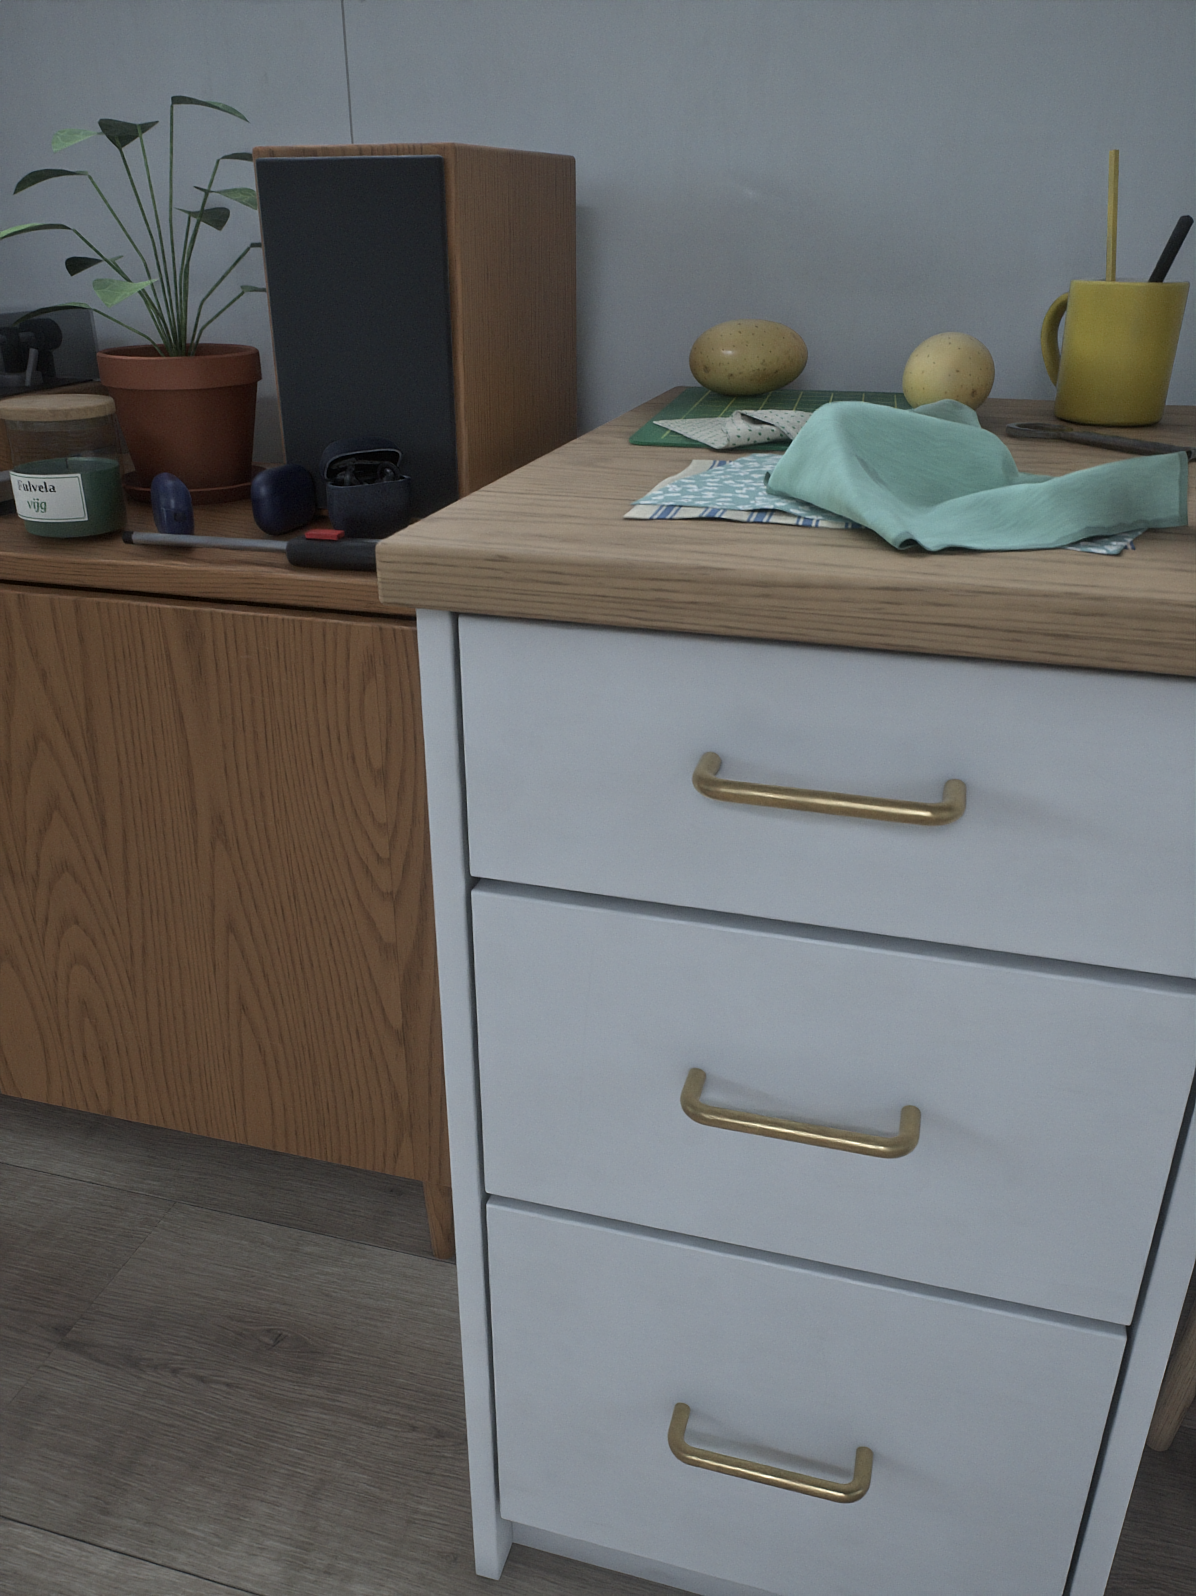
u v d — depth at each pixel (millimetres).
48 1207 1212
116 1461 964
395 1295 1115
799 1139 605
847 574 509
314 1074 1013
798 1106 640
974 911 568
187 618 866
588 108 1058
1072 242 1002
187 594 875
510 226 923
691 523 593
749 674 551
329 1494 940
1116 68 948
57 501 905
